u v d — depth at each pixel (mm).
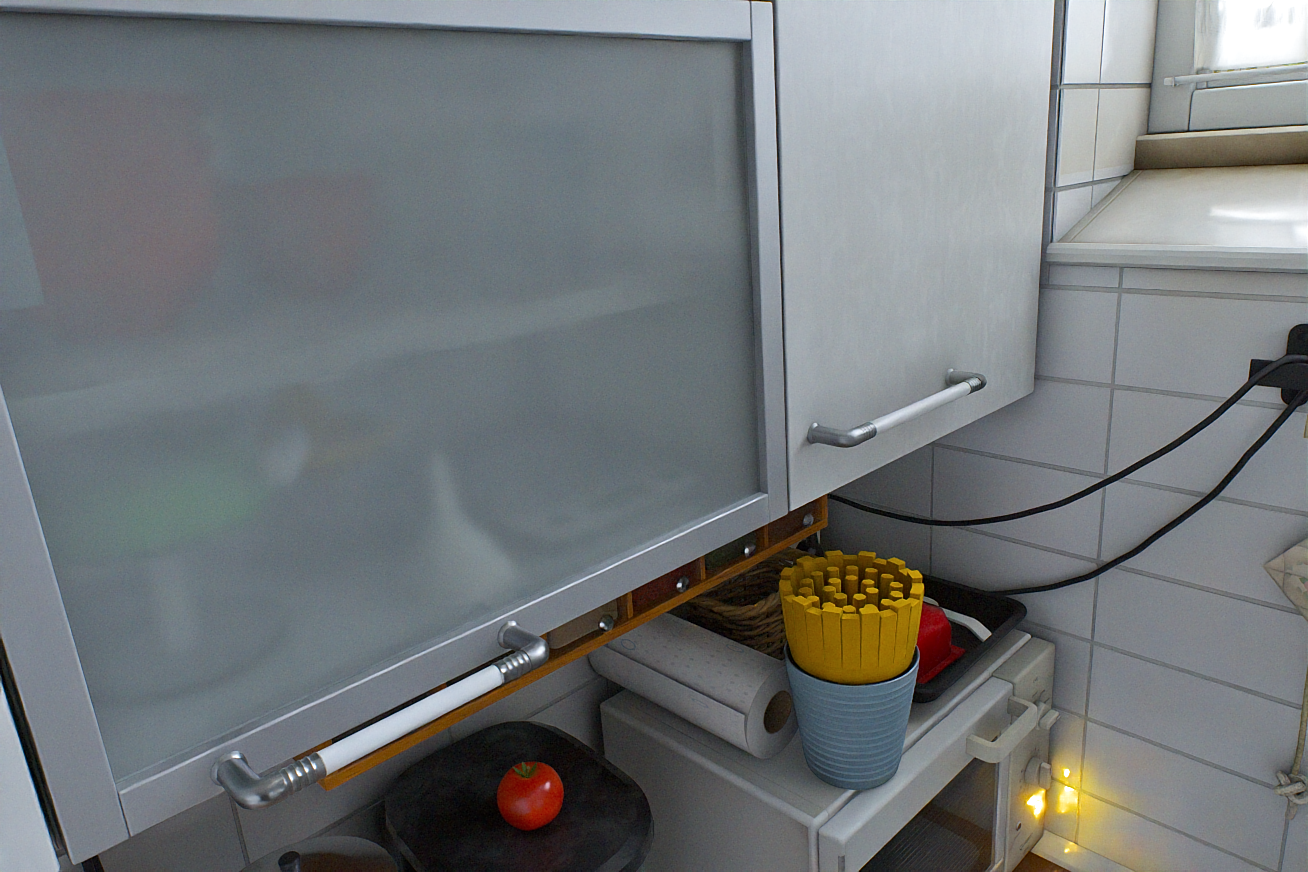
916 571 820
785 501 703
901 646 779
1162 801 1015
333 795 818
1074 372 965
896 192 741
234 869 765
